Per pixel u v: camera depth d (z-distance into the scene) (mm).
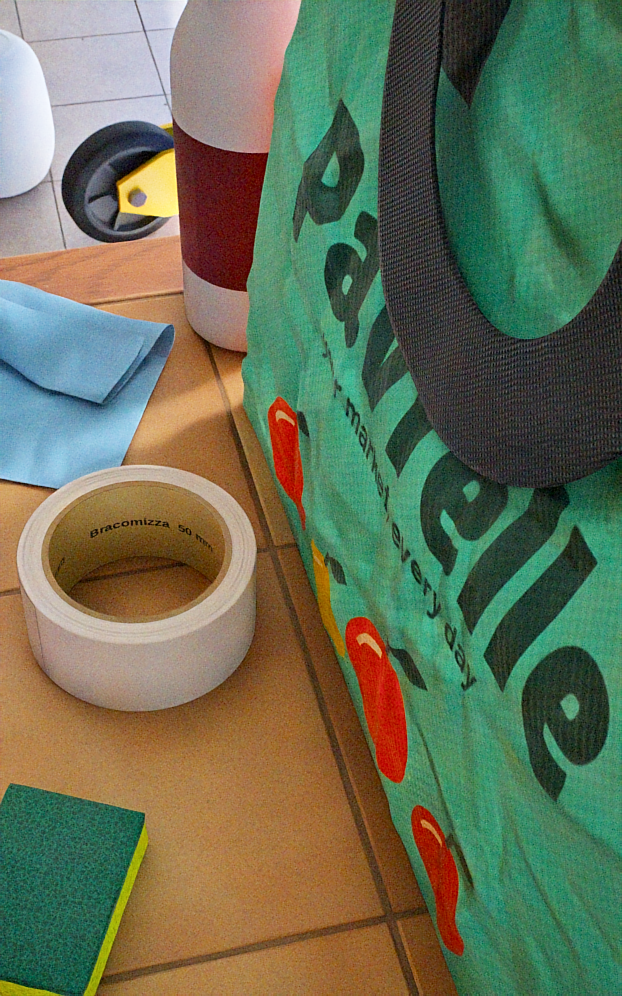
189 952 574
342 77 576
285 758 636
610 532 414
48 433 763
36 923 554
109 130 1968
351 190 564
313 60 603
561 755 424
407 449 512
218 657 645
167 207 2054
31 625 646
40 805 589
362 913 588
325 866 601
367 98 556
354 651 595
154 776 628
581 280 444
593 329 401
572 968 438
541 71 457
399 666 545
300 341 616
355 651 593
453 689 491
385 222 520
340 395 567
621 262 383
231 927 582
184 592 697
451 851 521
